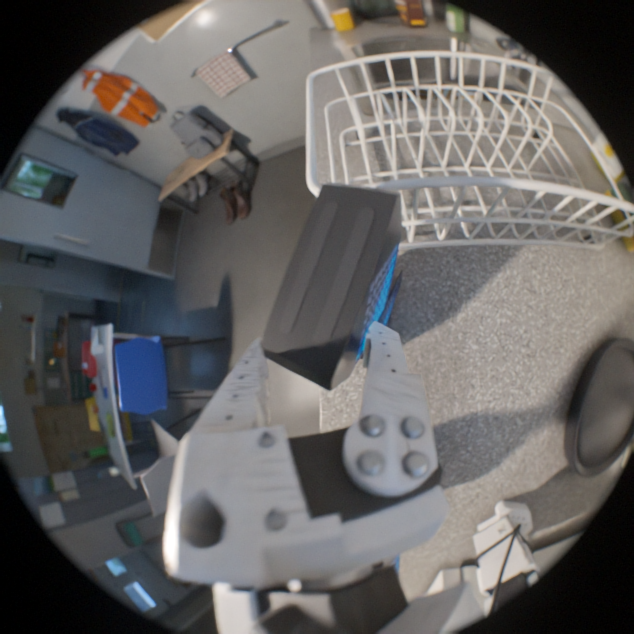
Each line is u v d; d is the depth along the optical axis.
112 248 1.181
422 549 0.151
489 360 0.164
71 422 2.176
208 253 1.644
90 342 1.371
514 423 0.142
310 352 0.076
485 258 0.172
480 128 0.104
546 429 0.121
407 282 0.205
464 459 0.160
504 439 0.144
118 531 0.601
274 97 0.901
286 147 1.403
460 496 0.152
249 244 1.463
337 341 0.072
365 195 0.073
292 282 0.081
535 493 0.106
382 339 0.096
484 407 0.161
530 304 0.148
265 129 1.190
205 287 1.611
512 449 0.137
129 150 0.931
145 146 1.021
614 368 0.071
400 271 0.169
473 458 0.156
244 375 0.079
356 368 0.218
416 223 0.135
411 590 0.131
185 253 1.799
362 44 0.259
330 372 0.072
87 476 0.886
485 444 0.153
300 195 1.336
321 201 0.080
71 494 0.565
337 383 0.083
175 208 1.804
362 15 0.245
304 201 1.318
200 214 1.784
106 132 0.650
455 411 0.173
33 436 1.241
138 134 0.873
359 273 0.071
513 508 0.107
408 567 0.149
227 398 0.067
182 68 0.500
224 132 1.148
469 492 0.148
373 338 0.097
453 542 0.136
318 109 0.274
